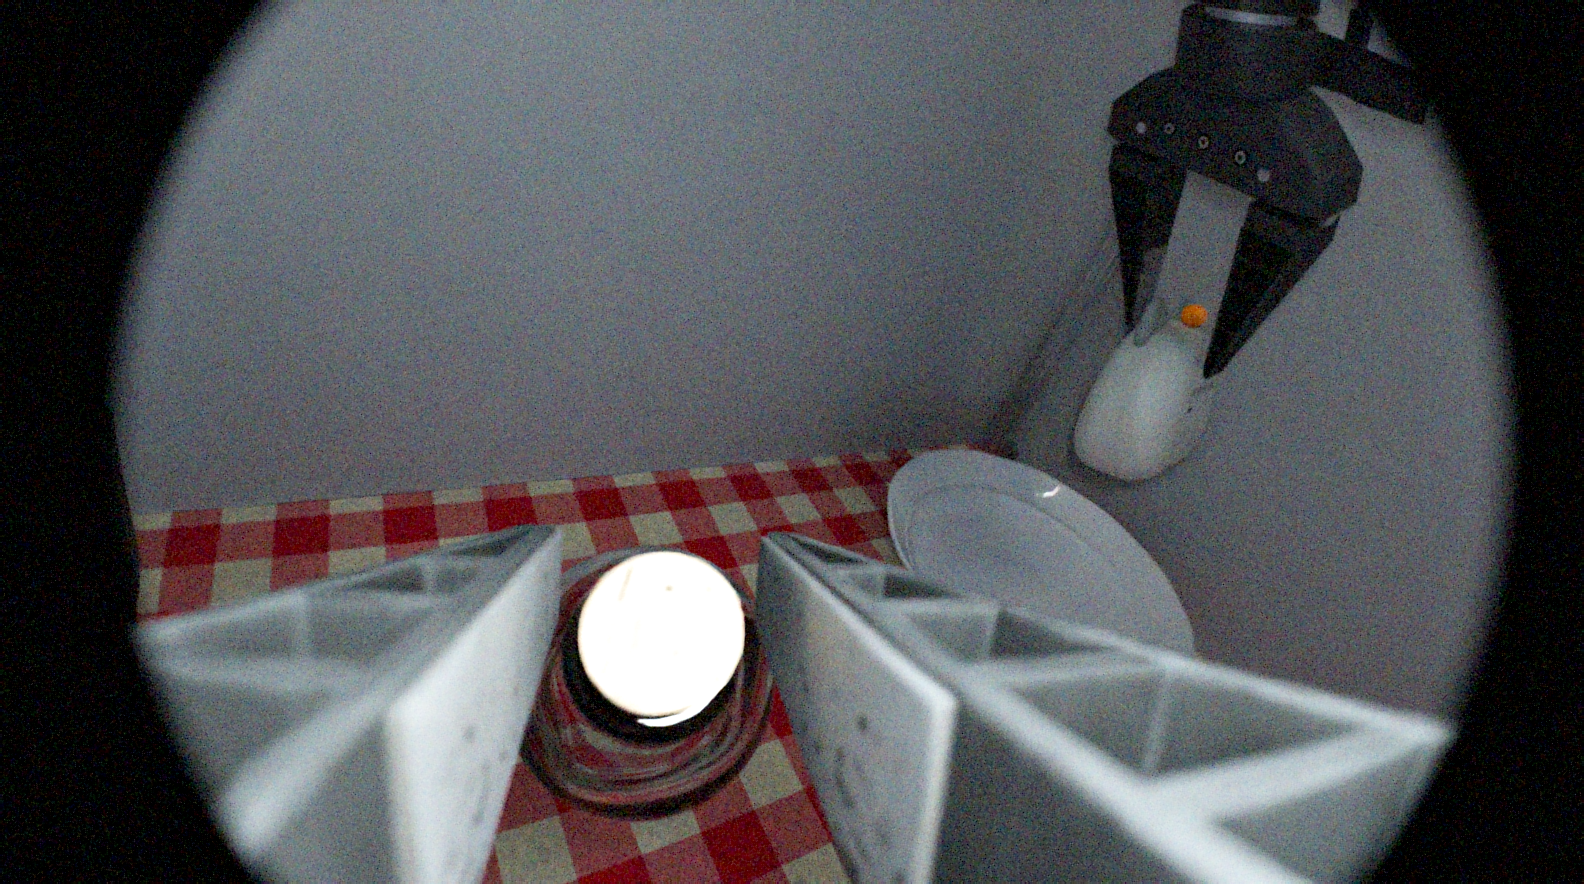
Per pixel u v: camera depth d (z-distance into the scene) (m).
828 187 0.395
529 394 0.388
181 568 0.288
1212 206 0.504
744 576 0.434
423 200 0.286
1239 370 0.498
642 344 0.405
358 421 0.341
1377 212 0.401
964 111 0.405
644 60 0.294
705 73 0.313
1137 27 0.423
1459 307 0.361
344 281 0.290
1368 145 0.399
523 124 0.287
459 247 0.310
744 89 0.328
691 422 0.473
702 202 0.361
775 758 0.336
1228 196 0.492
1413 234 0.382
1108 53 0.427
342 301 0.296
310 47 0.220
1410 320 0.391
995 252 0.513
